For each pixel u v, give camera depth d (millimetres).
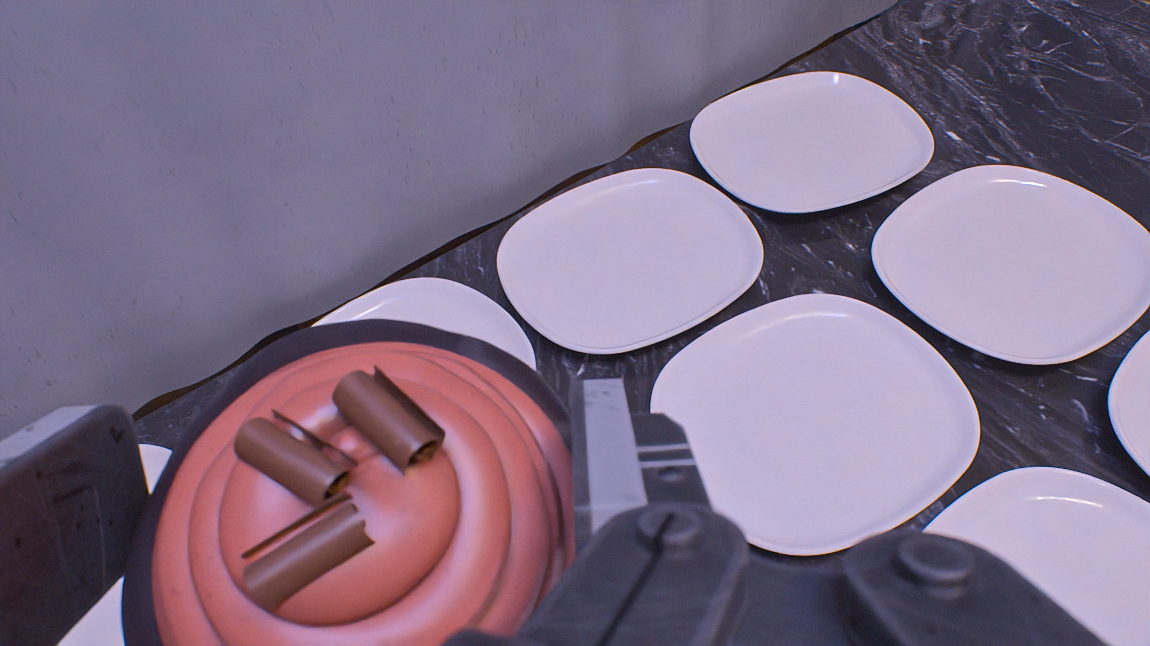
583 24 589
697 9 646
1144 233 573
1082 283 561
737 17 694
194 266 515
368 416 83
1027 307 551
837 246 612
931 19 808
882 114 698
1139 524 442
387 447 82
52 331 480
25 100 396
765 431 501
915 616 51
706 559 59
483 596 85
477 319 575
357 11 479
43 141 413
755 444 496
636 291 585
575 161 680
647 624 52
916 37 789
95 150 431
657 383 516
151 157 458
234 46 440
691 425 507
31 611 85
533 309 577
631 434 84
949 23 801
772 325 552
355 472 85
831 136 686
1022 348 527
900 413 503
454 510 86
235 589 83
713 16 670
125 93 429
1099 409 504
